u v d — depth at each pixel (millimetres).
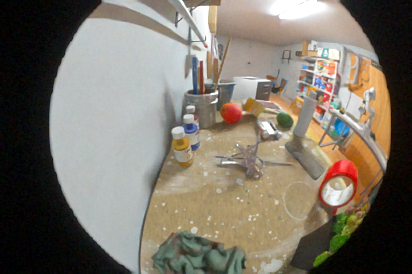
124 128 122
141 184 147
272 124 351
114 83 90
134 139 147
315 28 1007
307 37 1716
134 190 122
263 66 4614
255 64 4578
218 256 57
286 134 338
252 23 2068
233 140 309
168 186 174
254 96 1504
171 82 301
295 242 64
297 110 2828
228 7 1327
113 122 98
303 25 1187
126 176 112
